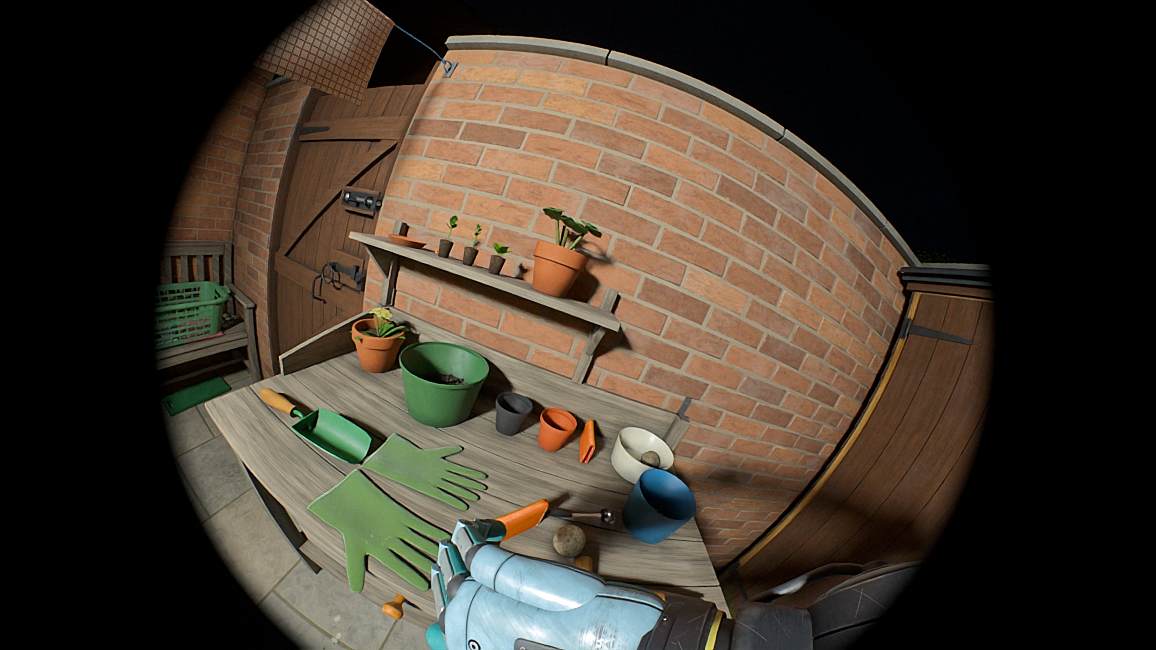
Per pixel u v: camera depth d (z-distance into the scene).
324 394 0.381
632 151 0.528
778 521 0.800
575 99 0.500
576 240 0.482
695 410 0.676
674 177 0.536
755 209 0.533
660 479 0.457
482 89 0.502
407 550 0.214
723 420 0.681
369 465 0.301
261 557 0.276
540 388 0.659
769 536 0.721
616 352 0.653
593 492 0.459
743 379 0.647
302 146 0.589
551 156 0.547
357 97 0.302
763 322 0.602
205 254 0.501
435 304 0.662
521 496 0.393
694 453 0.715
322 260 0.708
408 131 0.540
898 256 0.484
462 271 0.449
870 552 0.301
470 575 0.091
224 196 0.520
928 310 0.375
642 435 0.654
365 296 0.671
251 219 0.633
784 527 0.679
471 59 0.472
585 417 0.670
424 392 0.424
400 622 0.390
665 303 0.615
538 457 0.512
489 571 0.085
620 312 0.627
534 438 0.573
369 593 0.345
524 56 0.467
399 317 0.645
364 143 0.591
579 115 0.513
